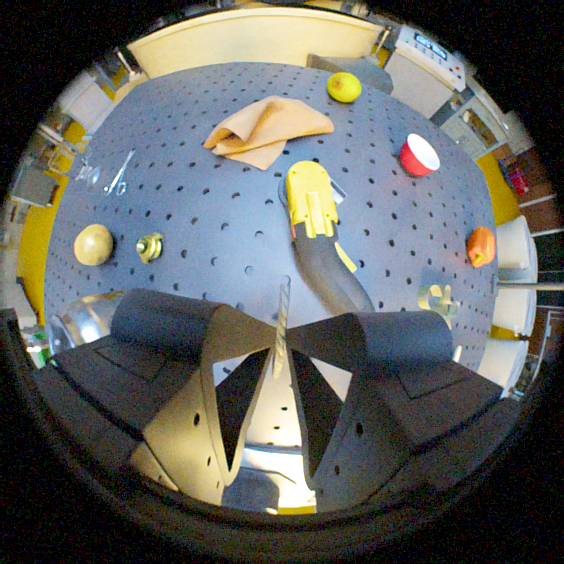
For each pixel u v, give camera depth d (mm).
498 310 731
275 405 230
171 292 226
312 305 235
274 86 238
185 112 228
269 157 232
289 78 240
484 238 194
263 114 188
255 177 233
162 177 226
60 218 206
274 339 87
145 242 207
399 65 409
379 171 243
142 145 223
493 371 581
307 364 65
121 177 216
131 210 228
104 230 182
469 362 254
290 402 232
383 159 245
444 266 248
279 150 234
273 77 238
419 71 355
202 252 229
